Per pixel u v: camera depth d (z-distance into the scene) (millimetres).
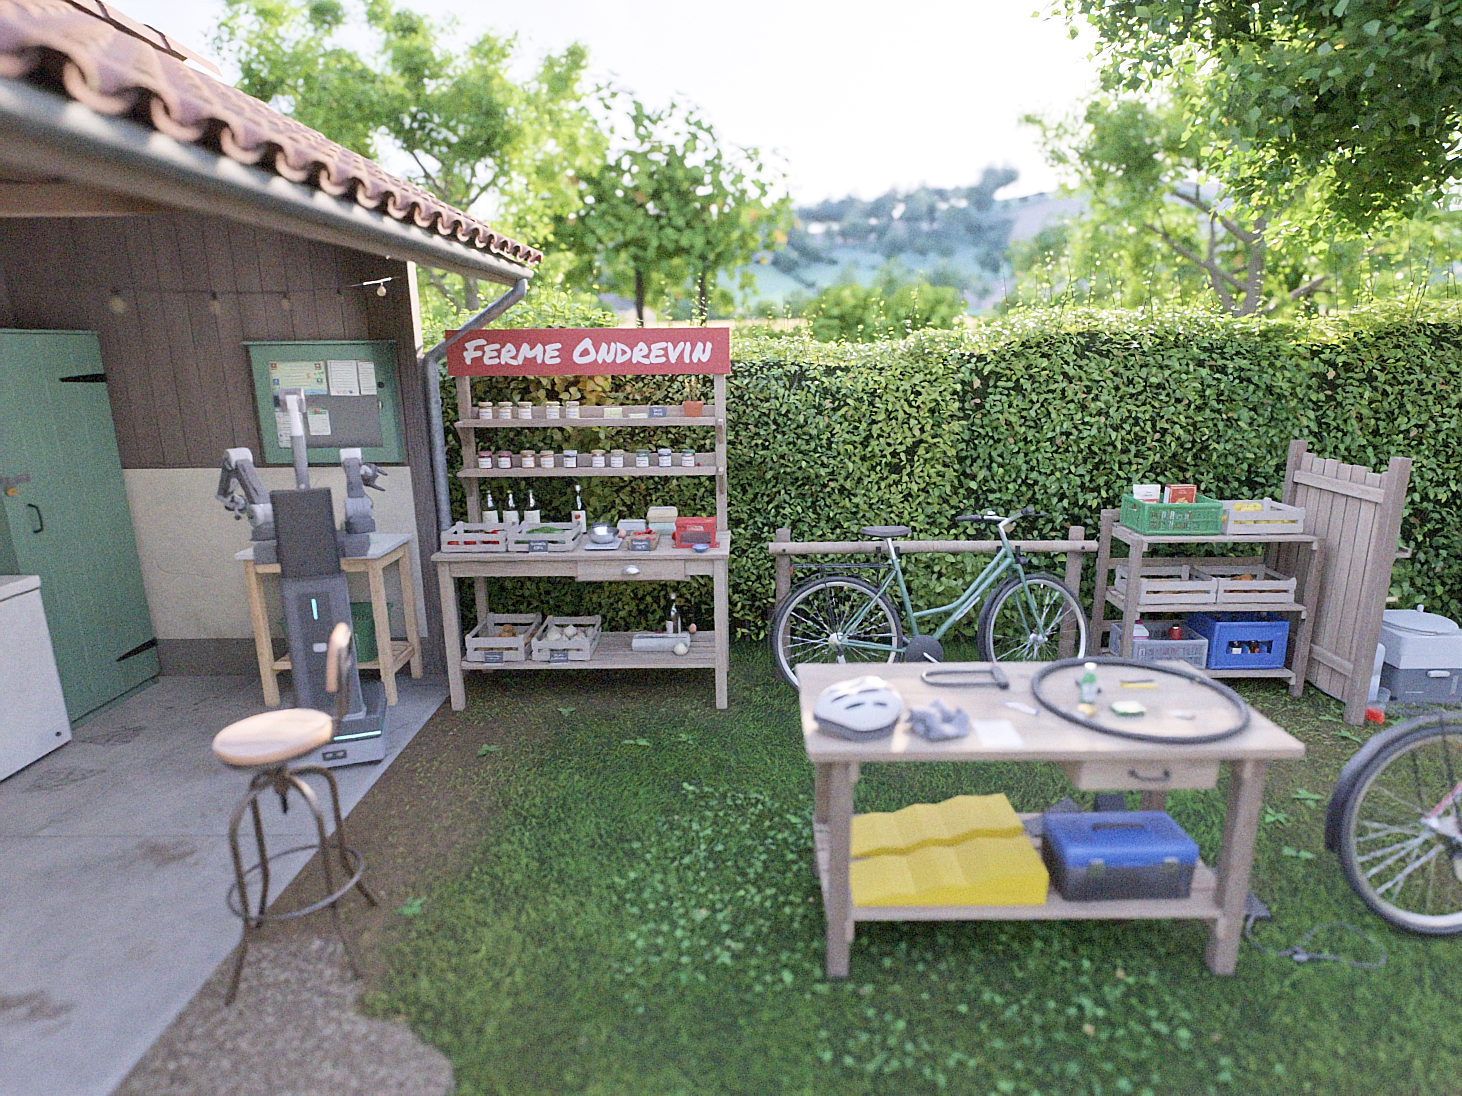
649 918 2770
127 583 4467
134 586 4518
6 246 4262
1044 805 3425
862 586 4329
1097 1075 2161
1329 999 2402
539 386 4795
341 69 17608
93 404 4243
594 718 4263
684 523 4227
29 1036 2296
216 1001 2427
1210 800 3451
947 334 5130
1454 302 4915
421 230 2964
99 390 4283
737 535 5007
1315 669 4426
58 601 4020
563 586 5232
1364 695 4072
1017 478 4929
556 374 4431
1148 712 2494
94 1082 2150
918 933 2688
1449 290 18969
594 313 4879
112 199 2807
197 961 2574
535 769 3714
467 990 2466
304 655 3567
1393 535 3877
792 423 4725
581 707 4394
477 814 3396
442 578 4193
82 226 4240
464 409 4499
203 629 4764
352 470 3796
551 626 4733
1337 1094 2099
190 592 4710
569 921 2759
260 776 2520
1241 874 2418
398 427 4440
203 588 4704
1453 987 2442
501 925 2742
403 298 4321
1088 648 4493
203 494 4574
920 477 4949
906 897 2485
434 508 4622
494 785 3619
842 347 4940
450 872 3021
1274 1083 2130
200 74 3364
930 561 4964
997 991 2444
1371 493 3978
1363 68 3519
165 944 2649
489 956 2603
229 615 4743
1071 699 2590
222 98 2602
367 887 2941
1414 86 3698
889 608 4340
